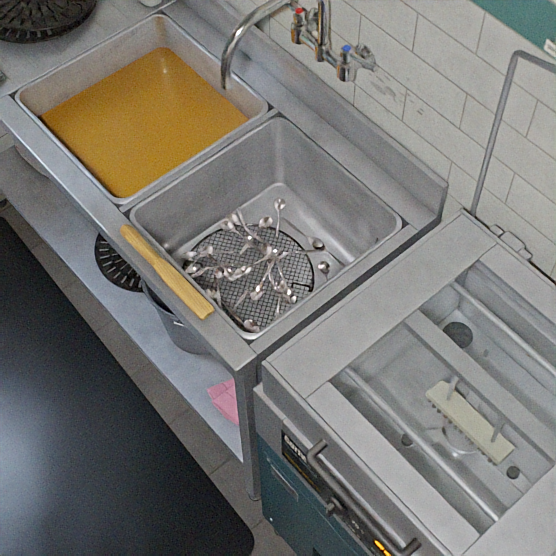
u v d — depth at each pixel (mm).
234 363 1841
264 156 2278
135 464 2625
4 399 2735
